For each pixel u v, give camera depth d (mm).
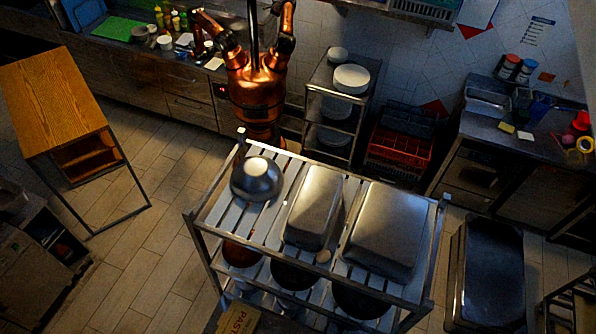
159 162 3323
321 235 1202
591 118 250
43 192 3093
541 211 2746
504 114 2487
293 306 1867
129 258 2757
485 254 2479
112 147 3098
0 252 1875
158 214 2995
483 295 2305
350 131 2898
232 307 1648
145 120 3641
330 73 2815
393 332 1414
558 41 2357
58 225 2318
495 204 3007
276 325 1663
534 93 2668
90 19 3103
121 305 2544
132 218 2966
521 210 2821
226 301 1723
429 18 2174
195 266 2735
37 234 2255
